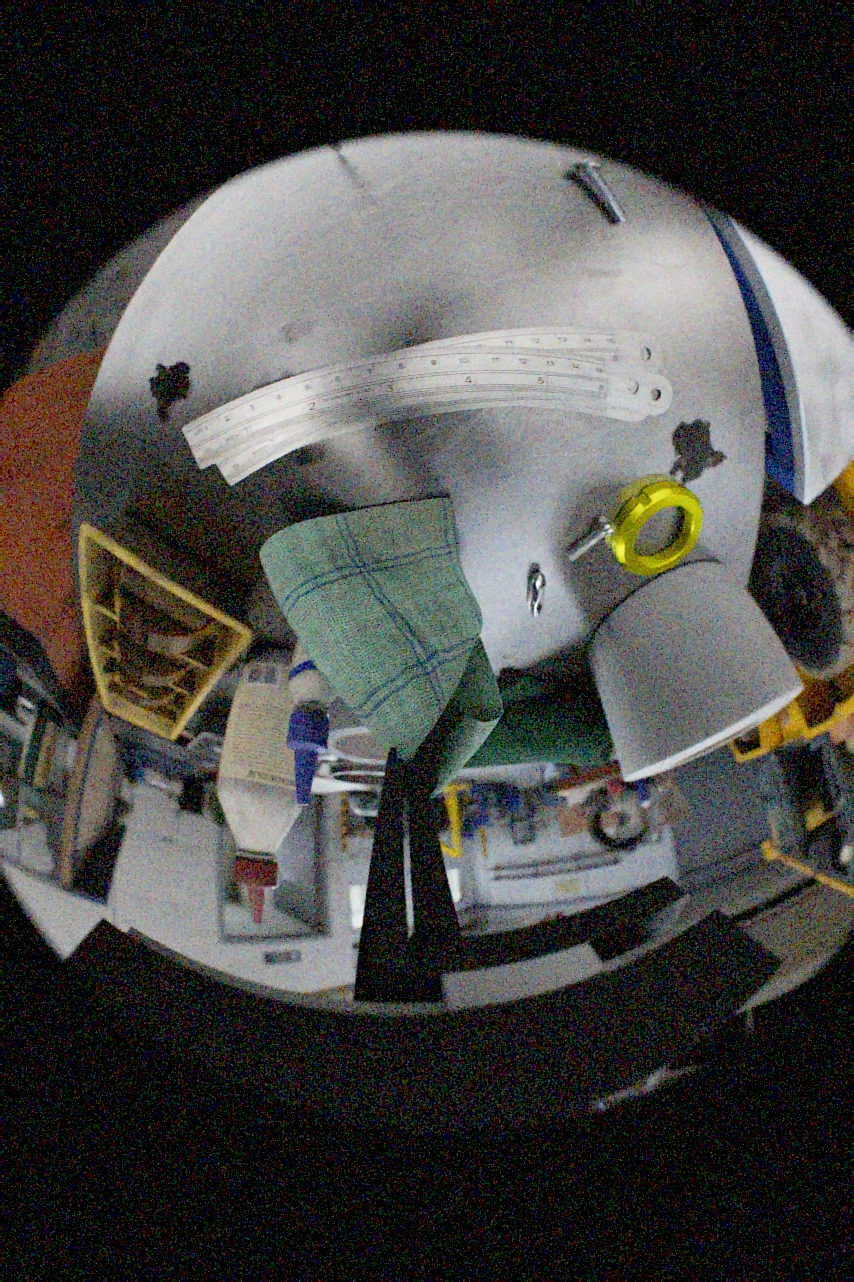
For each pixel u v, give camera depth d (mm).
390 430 93
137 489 82
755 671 103
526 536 138
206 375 58
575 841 6772
